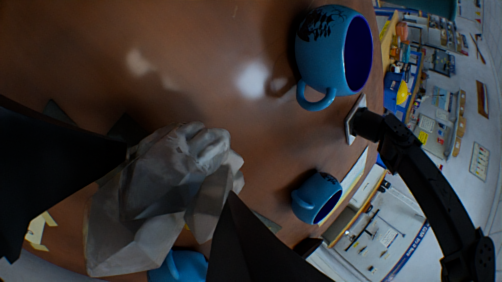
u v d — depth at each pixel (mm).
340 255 1825
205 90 140
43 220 80
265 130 194
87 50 76
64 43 62
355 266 1561
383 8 1426
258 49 148
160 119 129
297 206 272
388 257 1332
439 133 1575
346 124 293
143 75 108
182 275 157
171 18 100
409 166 178
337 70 128
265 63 158
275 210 293
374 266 1385
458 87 1448
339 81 136
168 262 149
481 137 823
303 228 454
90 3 60
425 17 2037
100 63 86
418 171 159
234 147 181
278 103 188
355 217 1689
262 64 157
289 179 269
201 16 110
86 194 110
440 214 101
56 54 61
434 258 800
